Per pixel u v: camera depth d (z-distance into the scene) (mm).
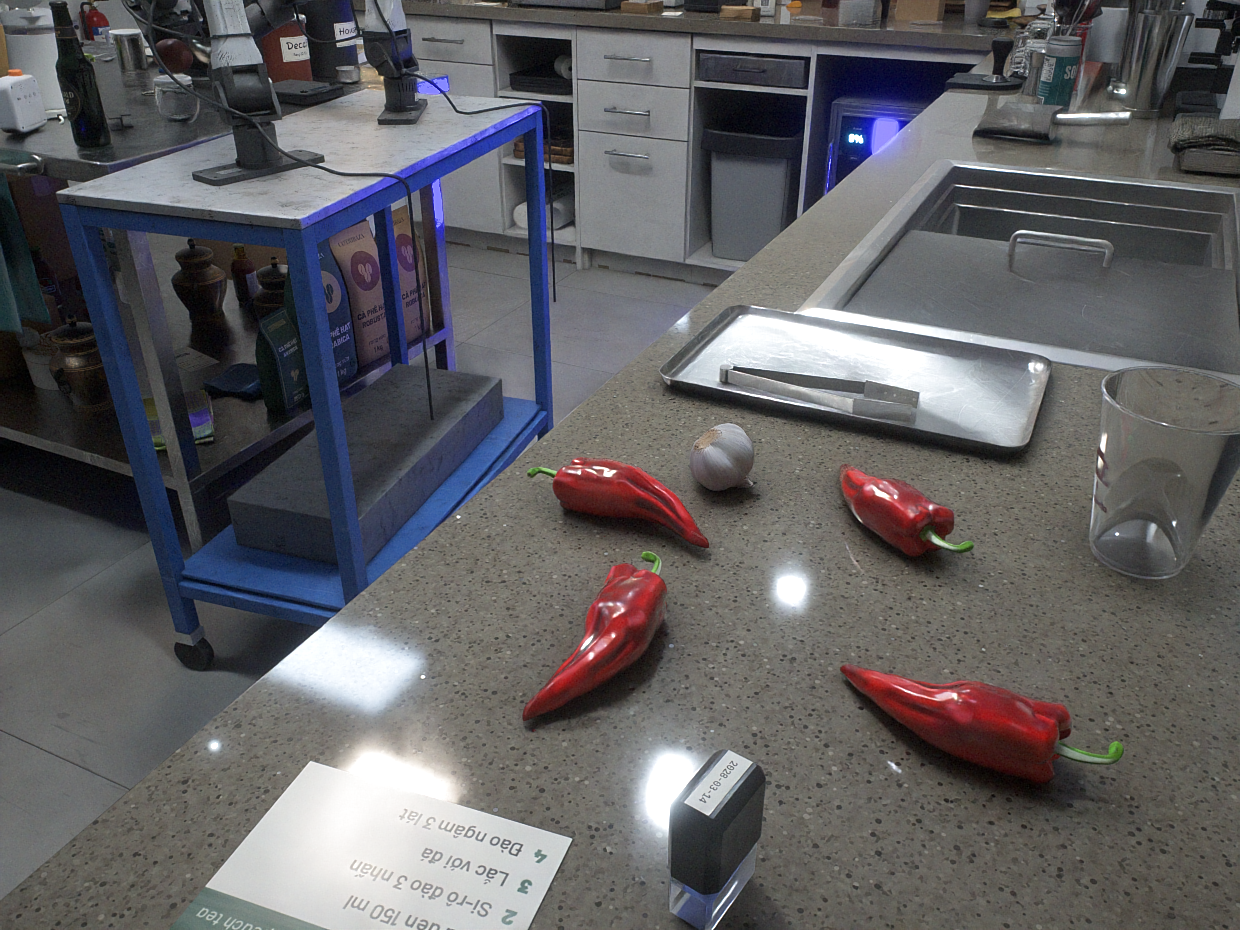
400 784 529
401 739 556
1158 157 1690
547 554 707
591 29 3471
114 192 1504
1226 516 750
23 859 1579
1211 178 1574
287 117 1965
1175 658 615
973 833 503
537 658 614
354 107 2051
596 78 3541
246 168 1585
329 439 1566
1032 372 958
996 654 618
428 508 2033
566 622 643
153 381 1981
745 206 3562
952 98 2133
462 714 573
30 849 1595
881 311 1122
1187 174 1595
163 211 1460
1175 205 1527
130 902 469
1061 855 492
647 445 842
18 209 2931
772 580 682
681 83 3418
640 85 3483
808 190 3441
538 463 816
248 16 1974
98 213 1499
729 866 438
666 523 714
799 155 3422
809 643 626
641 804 518
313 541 1855
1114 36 2147
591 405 905
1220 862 489
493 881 477
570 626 640
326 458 1587
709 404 907
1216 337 1059
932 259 1273
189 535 2161
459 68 3755
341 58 2446
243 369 2524
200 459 2161
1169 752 549
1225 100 1768
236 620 2079
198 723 1828
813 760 543
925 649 621
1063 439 852
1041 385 925
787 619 646
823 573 688
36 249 2825
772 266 1226
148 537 2338
